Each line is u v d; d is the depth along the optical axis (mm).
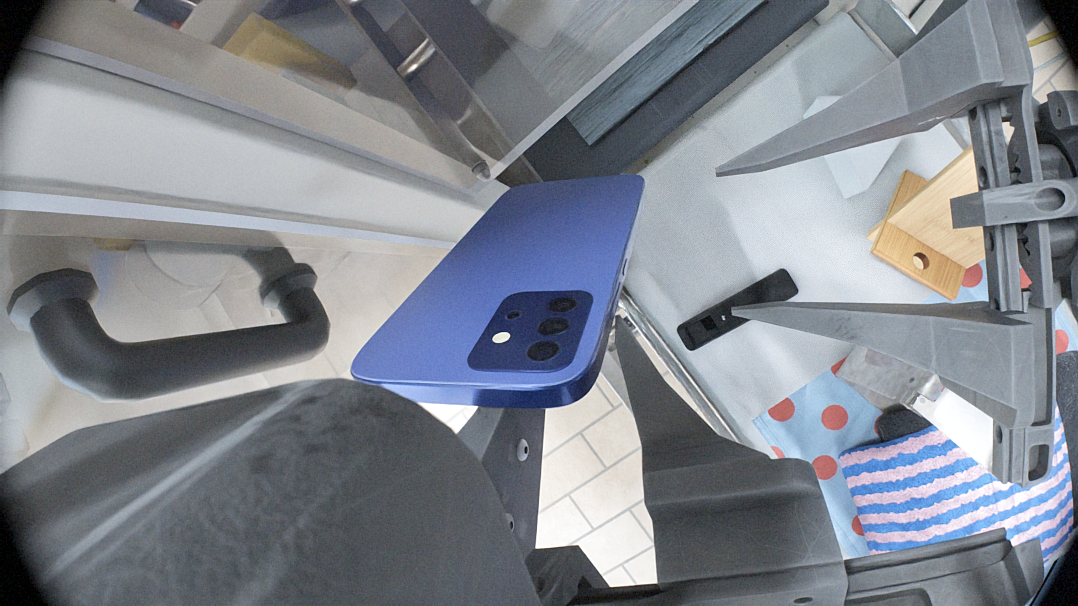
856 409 419
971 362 123
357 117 236
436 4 501
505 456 134
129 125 112
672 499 82
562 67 468
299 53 509
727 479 81
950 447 366
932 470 369
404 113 627
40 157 99
